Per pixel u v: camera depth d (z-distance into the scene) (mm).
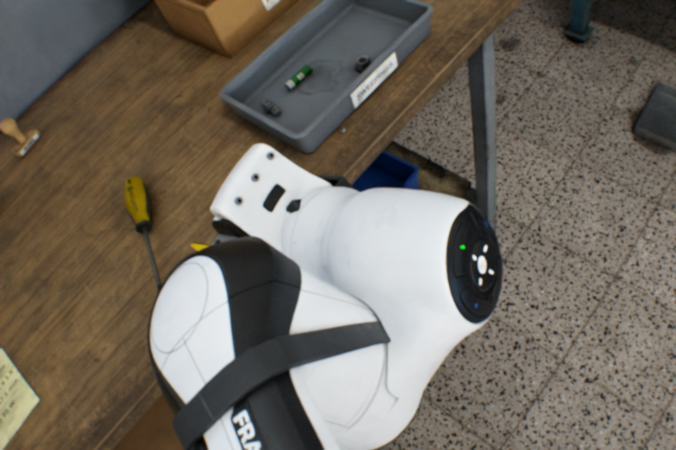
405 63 757
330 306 273
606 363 1265
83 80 972
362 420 284
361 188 1438
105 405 583
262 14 869
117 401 583
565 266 1433
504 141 1711
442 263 273
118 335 632
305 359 222
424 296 281
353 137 705
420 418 1319
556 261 1448
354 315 287
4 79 927
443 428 1290
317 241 345
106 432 564
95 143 850
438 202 298
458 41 756
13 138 939
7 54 908
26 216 802
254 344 220
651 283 1338
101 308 661
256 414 200
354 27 825
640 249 1397
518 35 1960
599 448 1162
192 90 852
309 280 274
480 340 1388
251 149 375
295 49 815
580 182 1559
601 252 1425
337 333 258
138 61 949
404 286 288
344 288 328
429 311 282
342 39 815
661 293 1316
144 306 645
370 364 282
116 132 849
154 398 597
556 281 1418
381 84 746
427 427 1302
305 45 825
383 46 782
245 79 771
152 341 254
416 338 286
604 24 1887
